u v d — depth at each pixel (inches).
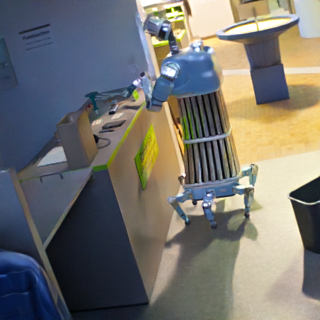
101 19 179.00
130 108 157.00
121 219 121.97
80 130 117.02
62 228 124.98
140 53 181.53
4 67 185.71
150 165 153.94
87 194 120.84
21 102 193.61
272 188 171.25
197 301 126.05
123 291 129.13
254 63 252.19
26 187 116.52
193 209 171.85
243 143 214.45
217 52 403.07
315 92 252.95
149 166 152.64
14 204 77.31
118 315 128.43
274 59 249.82
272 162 190.10
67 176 116.43
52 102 192.03
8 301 70.13
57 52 185.12
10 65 187.36
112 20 178.66
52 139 147.46
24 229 78.62
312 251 131.50
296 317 111.17
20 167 203.22
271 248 139.13
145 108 161.13
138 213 134.42
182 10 481.91
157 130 171.24
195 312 122.24
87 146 119.93
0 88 188.77
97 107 168.73
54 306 68.71
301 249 134.86
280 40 389.91
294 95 256.59
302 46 353.76
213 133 152.09
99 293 130.33
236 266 135.68
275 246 139.50
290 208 156.15
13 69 189.21
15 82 189.17
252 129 226.90
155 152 162.57
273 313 114.56
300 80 278.29
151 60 181.86
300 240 138.88
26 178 122.20
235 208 165.19
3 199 77.27
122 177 127.11
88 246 125.78
